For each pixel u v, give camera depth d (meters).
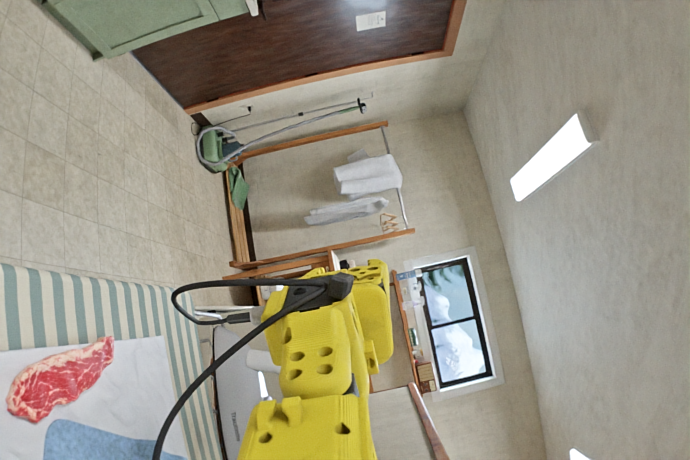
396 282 3.360
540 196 2.591
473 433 3.215
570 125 1.899
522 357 3.328
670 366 1.405
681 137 1.182
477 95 3.367
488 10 2.379
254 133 3.516
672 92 1.169
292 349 0.133
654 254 1.477
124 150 1.907
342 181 3.395
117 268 1.659
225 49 2.315
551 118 2.190
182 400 0.124
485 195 3.683
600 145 1.754
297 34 2.336
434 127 3.872
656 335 1.509
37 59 1.258
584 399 2.308
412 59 2.821
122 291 0.394
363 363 0.154
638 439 1.658
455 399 3.301
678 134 1.195
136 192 1.968
